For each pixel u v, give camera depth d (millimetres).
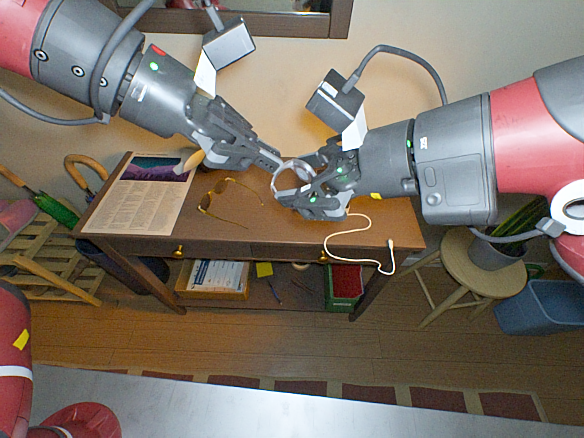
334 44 614
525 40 596
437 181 208
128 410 546
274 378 1136
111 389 568
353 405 559
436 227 1199
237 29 210
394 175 229
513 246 912
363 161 242
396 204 749
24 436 313
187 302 1177
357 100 232
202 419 539
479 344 1245
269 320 1295
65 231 1253
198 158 745
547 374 1172
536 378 1162
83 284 1292
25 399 316
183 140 851
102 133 839
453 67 647
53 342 1215
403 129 224
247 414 546
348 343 1236
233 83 696
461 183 198
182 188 772
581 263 206
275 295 1196
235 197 754
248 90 710
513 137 169
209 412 546
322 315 1315
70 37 182
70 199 1120
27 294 1255
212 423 535
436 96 707
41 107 772
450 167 197
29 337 370
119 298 1350
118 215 704
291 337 1248
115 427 521
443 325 1297
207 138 249
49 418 528
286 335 1253
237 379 1131
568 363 1202
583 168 155
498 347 1238
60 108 773
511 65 639
